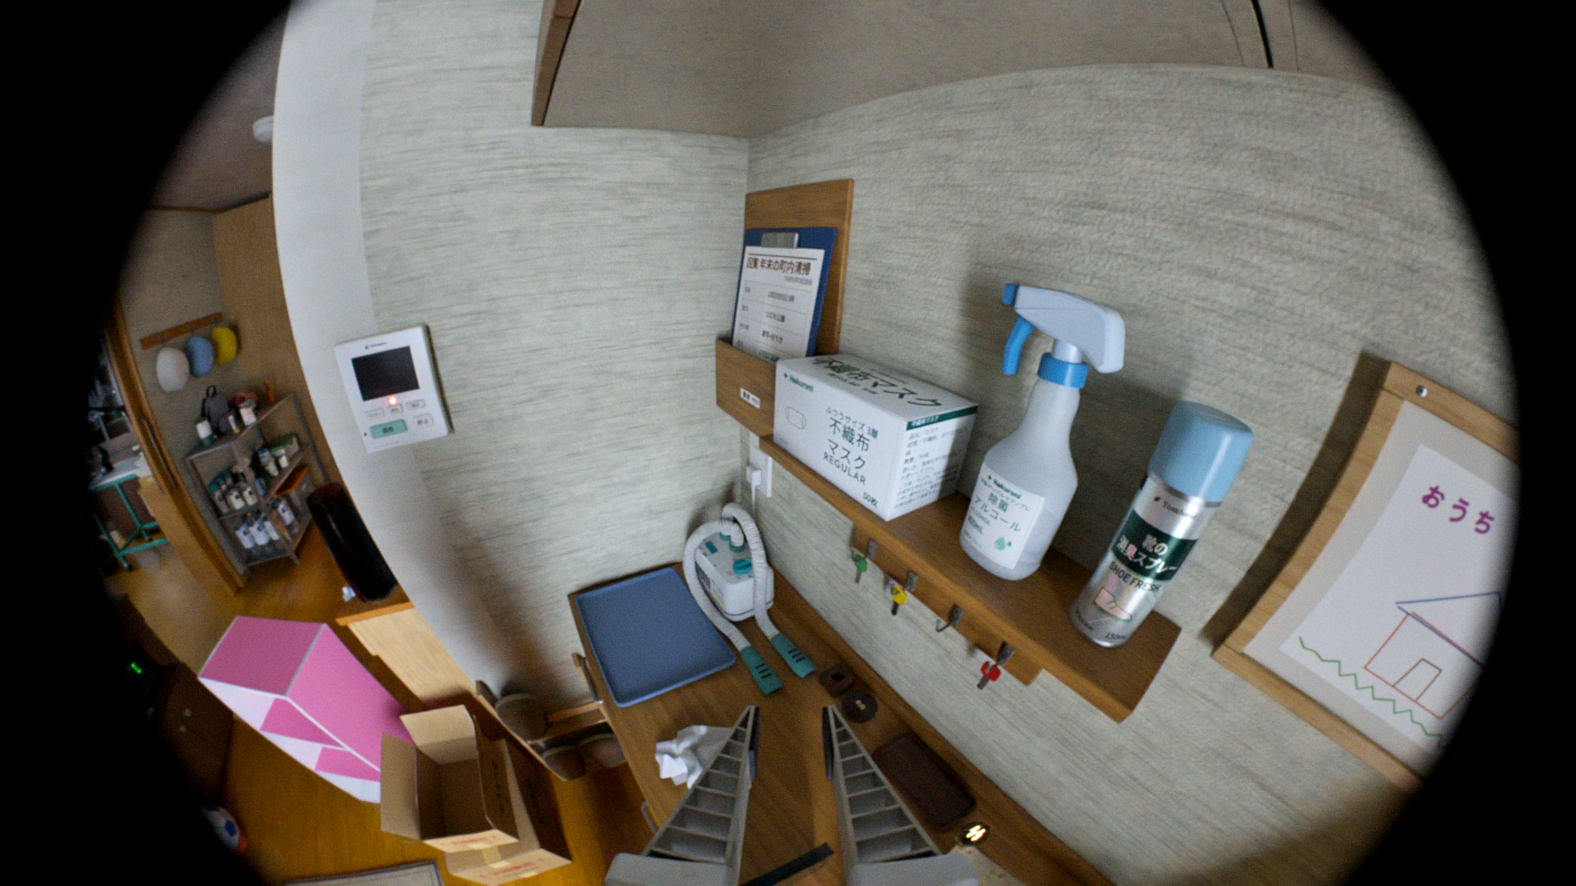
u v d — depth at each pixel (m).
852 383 0.406
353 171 0.301
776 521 0.810
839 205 0.457
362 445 0.461
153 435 0.731
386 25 0.210
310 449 2.065
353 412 0.420
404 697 1.158
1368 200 0.094
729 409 0.731
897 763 0.527
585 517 0.742
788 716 0.601
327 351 0.382
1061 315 0.241
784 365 0.453
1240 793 0.194
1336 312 0.136
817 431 0.434
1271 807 0.165
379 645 0.715
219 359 1.251
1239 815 0.189
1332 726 0.133
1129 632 0.240
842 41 0.238
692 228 0.612
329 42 0.175
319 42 0.165
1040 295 0.250
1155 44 0.139
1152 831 0.264
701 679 0.651
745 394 0.666
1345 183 0.102
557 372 0.604
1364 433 0.129
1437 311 0.078
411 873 0.586
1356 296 0.122
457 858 0.587
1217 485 0.178
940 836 0.421
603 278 0.577
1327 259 0.130
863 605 0.634
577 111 0.378
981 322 0.365
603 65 0.263
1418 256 0.079
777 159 0.537
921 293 0.411
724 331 0.731
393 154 0.323
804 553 0.749
